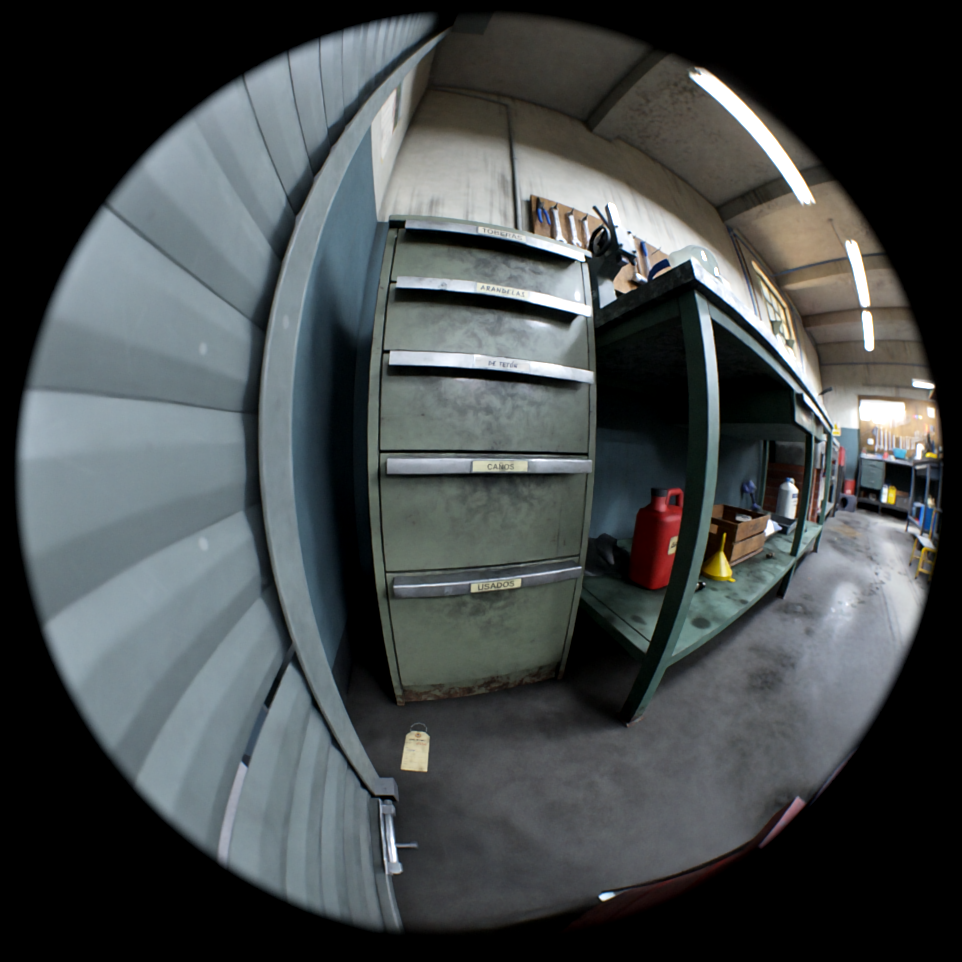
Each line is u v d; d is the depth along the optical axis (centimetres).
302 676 19.2
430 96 55.2
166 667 5.1
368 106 11.3
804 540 73.5
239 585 14.0
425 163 69.5
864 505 149.1
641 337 46.0
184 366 8.5
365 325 77.6
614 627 51.1
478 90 58.6
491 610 49.7
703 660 51.9
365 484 84.3
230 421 14.4
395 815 20.3
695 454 34.3
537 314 44.7
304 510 42.1
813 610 46.7
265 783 6.7
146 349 5.3
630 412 105.1
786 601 61.1
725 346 45.3
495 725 44.3
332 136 13.1
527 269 43.1
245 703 10.2
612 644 68.9
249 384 16.0
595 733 39.1
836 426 217.2
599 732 39.1
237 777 15.6
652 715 39.9
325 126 10.1
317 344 43.8
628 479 108.7
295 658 19.7
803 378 44.2
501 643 51.4
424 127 63.1
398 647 46.2
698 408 33.1
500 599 49.8
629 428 105.8
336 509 62.6
